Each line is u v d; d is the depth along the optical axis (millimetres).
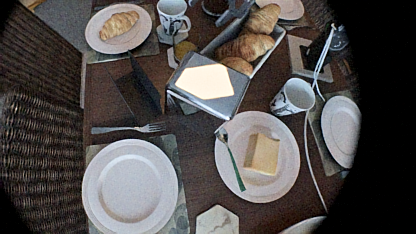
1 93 434
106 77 500
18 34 521
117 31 523
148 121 443
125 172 396
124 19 510
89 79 498
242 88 276
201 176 403
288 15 571
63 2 1723
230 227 353
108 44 520
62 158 416
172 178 381
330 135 414
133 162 404
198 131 408
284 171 390
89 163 409
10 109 311
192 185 396
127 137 437
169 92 289
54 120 417
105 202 371
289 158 400
